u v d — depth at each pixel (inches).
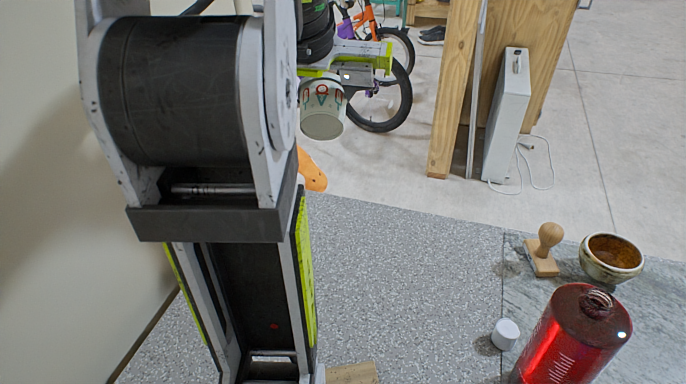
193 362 19.87
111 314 21.09
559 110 104.33
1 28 13.86
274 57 5.37
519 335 20.37
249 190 6.97
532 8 79.68
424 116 104.03
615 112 102.82
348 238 25.62
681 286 22.28
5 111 14.44
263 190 6.06
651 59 124.76
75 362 19.43
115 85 5.25
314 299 10.79
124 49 5.30
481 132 97.85
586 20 150.83
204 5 10.45
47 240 16.87
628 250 22.25
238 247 9.61
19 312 16.29
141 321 23.45
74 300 18.71
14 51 14.37
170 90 5.23
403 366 19.43
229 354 10.77
